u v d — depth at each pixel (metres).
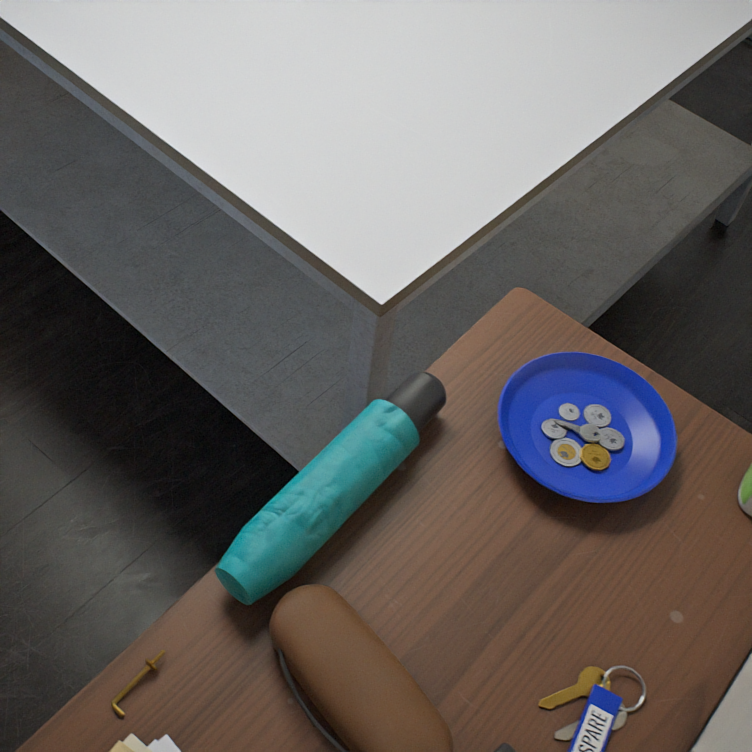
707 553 0.760
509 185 1.064
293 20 1.215
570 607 0.722
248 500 1.654
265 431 1.469
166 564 1.570
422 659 0.688
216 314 1.599
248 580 0.670
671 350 1.941
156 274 1.640
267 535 0.681
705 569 0.751
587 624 0.715
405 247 0.993
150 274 1.639
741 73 2.542
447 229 1.014
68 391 1.755
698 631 0.719
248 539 0.682
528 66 1.200
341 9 1.239
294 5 1.235
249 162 1.049
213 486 1.664
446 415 0.818
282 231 0.995
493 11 1.266
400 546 0.740
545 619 0.714
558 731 0.663
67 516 1.606
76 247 1.661
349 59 1.177
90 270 1.633
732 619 0.728
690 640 0.715
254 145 1.067
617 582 0.738
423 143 1.094
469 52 1.207
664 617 0.724
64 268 1.931
